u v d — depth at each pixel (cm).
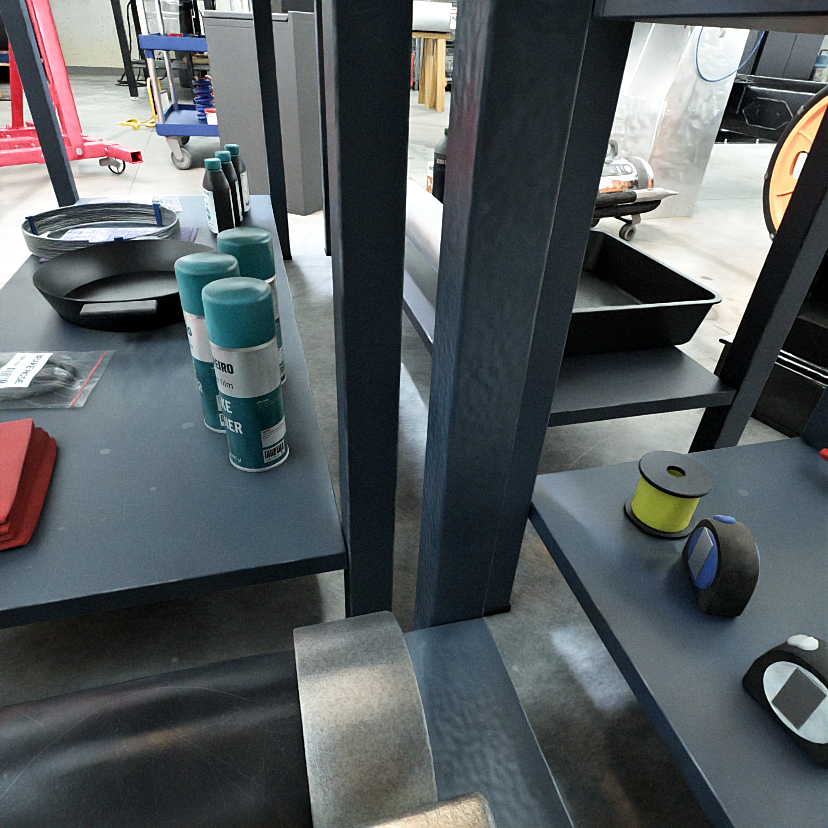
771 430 106.0
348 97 32.1
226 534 54.2
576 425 104.4
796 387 100.9
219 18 187.9
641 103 215.0
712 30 197.8
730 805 36.8
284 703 21.7
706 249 200.2
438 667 36.3
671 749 41.2
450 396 28.7
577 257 44.7
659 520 56.1
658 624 48.0
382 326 40.8
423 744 20.8
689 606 49.7
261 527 55.2
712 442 87.8
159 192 230.9
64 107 231.2
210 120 266.6
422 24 483.1
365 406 44.3
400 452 95.2
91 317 80.0
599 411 76.9
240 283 54.3
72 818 18.8
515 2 19.5
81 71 670.4
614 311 83.1
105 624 65.7
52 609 47.7
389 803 20.1
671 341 91.7
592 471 64.8
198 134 258.1
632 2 31.4
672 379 83.6
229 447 61.8
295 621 67.2
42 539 52.6
